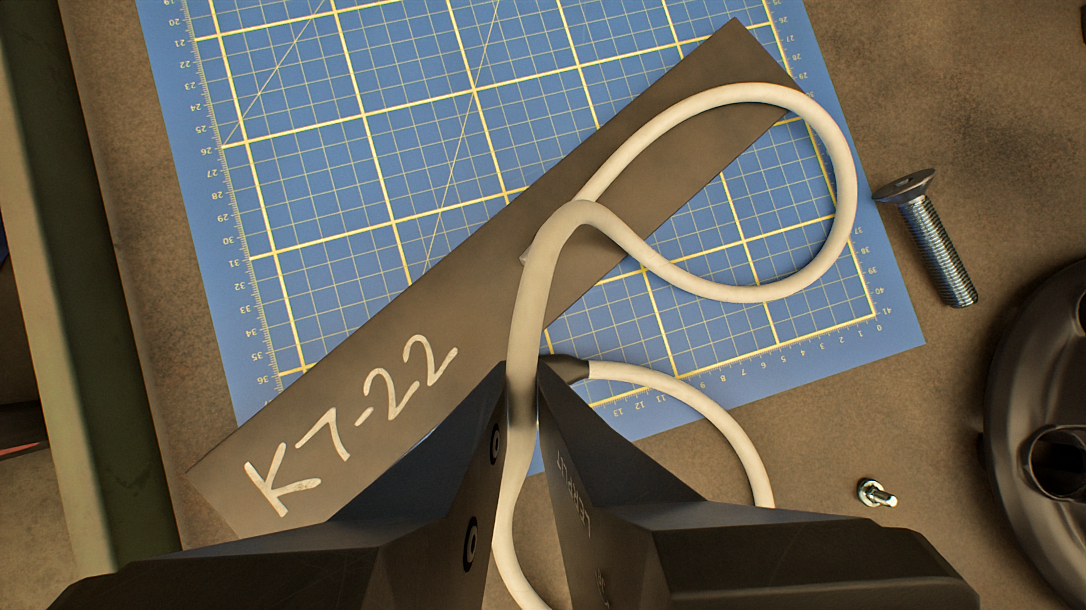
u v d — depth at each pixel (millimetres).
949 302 202
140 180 180
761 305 195
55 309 147
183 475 171
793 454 193
